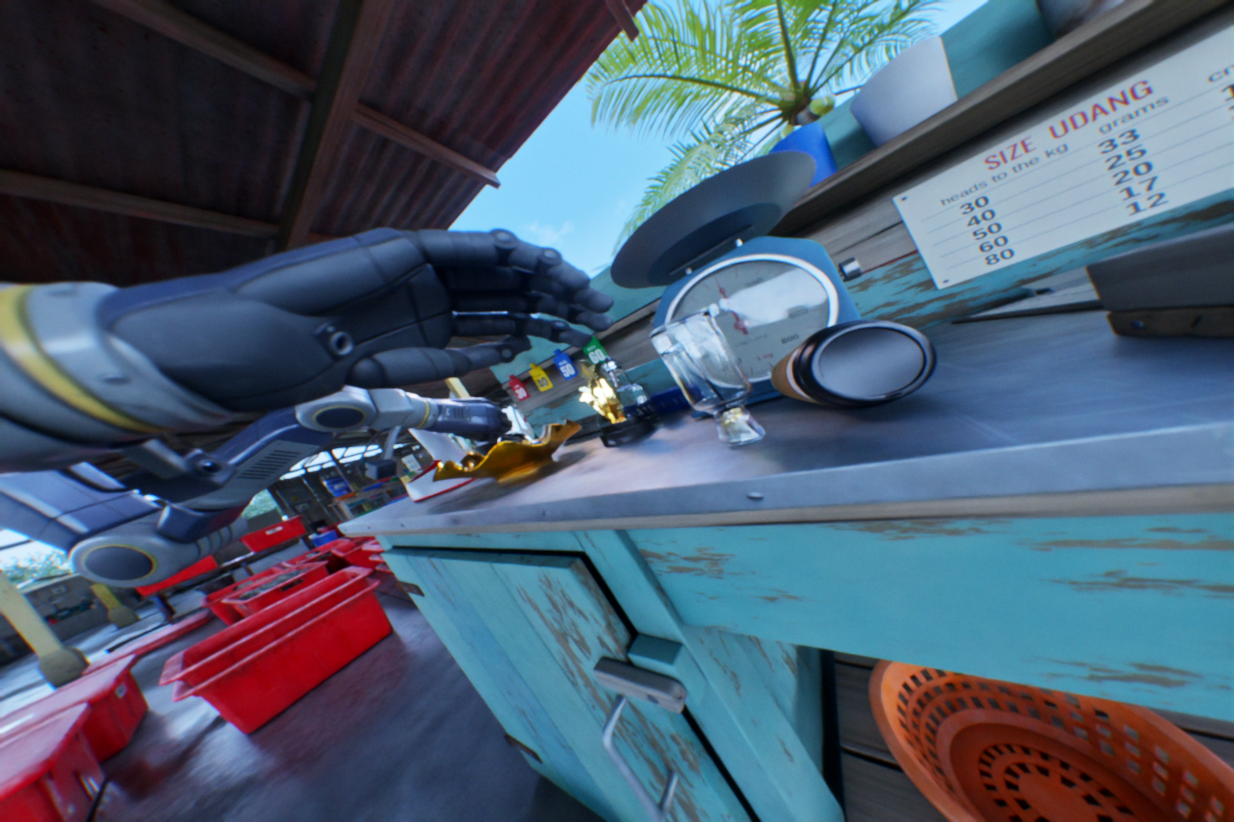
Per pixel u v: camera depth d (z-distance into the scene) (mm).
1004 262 429
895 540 155
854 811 322
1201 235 107
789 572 191
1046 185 390
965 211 429
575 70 1290
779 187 280
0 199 1146
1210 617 112
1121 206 370
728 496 147
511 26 1082
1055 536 125
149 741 1287
